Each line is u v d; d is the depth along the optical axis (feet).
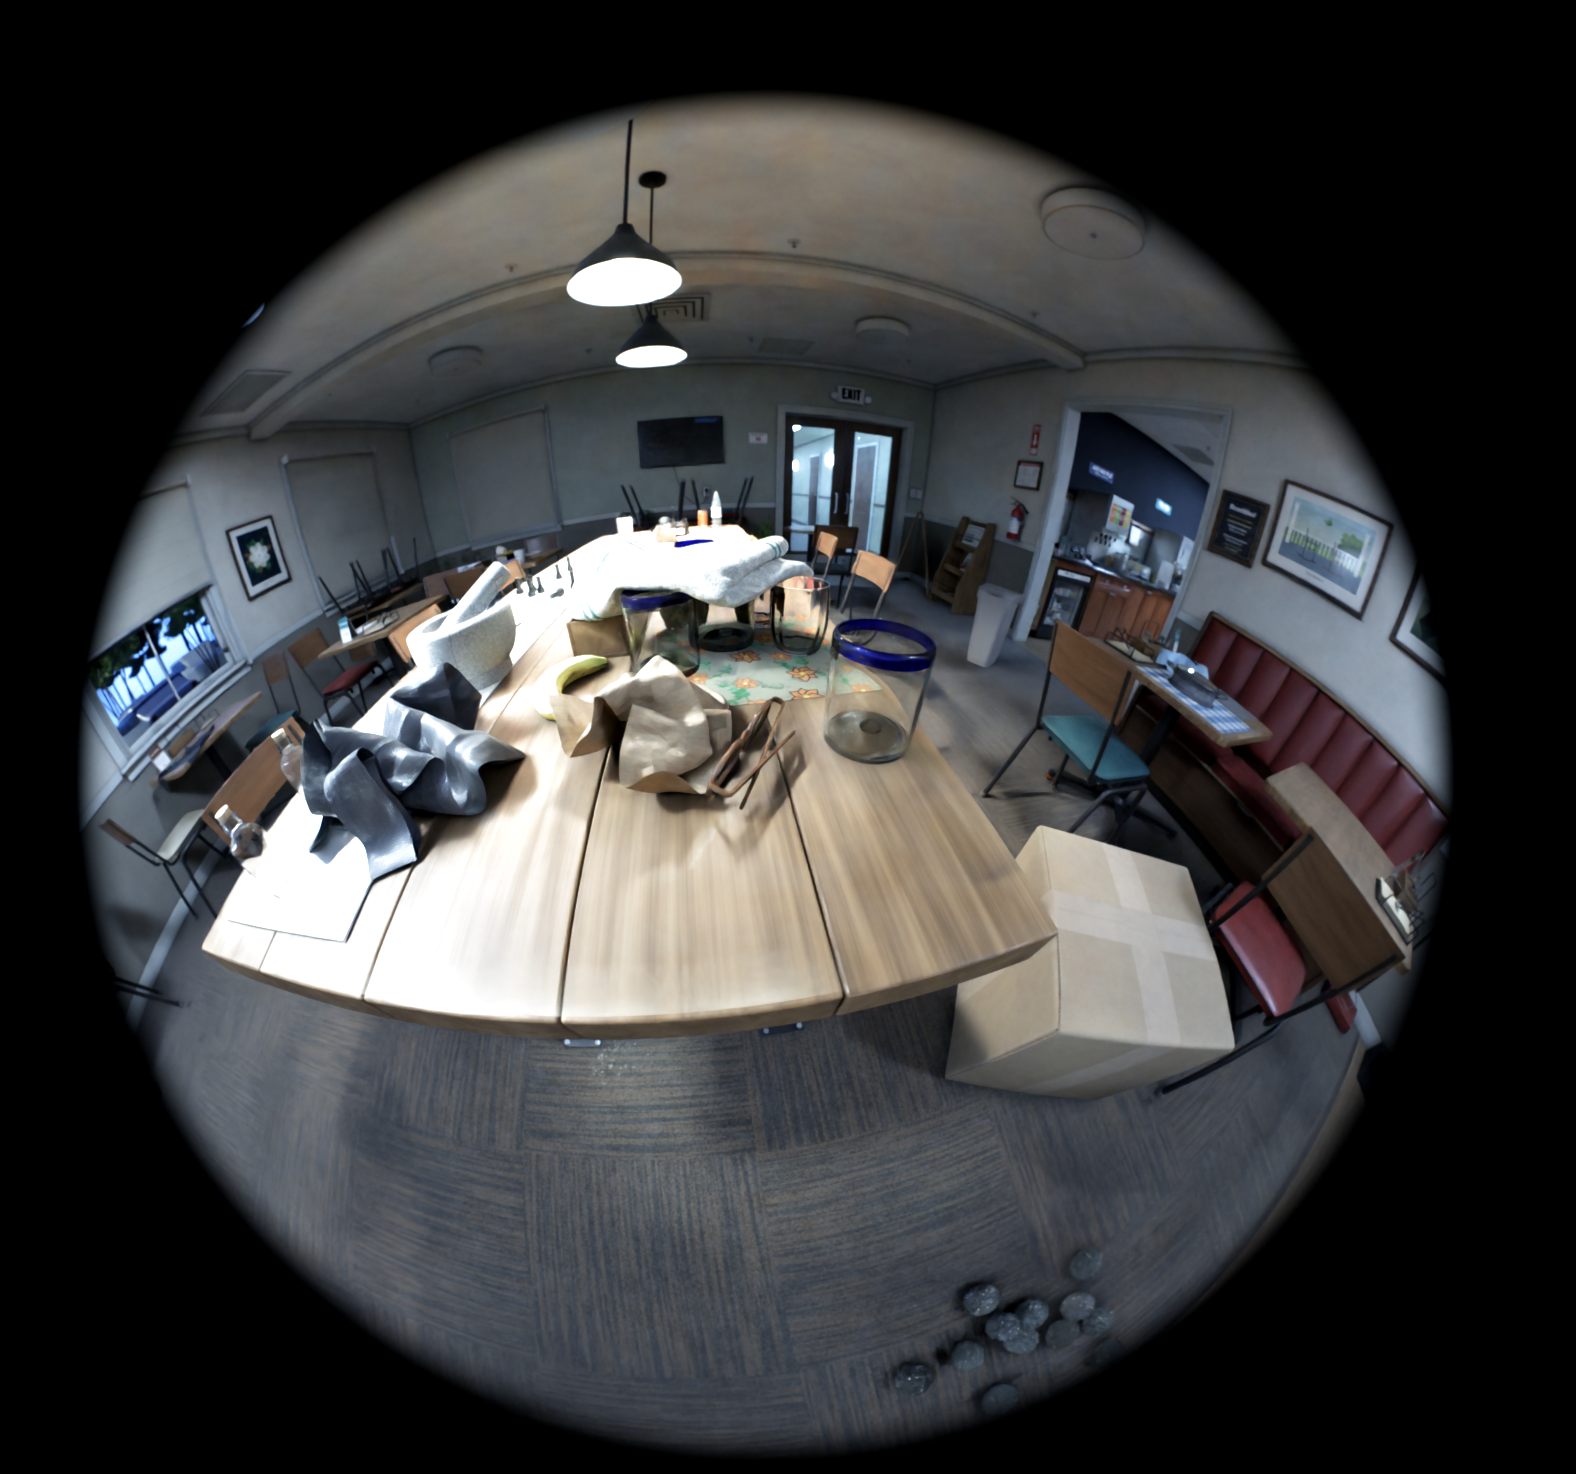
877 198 1.660
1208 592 4.283
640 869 0.830
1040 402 6.508
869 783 1.051
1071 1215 1.414
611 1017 0.583
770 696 1.397
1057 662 3.524
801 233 2.732
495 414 8.917
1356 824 1.333
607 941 0.696
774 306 5.620
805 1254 1.591
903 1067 2.747
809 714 1.313
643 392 9.800
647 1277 1.377
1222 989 1.368
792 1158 2.213
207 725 2.958
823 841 0.898
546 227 1.739
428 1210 1.327
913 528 13.438
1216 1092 1.689
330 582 6.597
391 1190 1.319
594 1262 1.405
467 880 0.773
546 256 2.458
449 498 10.502
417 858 0.792
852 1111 2.492
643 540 1.621
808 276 3.832
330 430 4.593
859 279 3.850
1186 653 5.156
